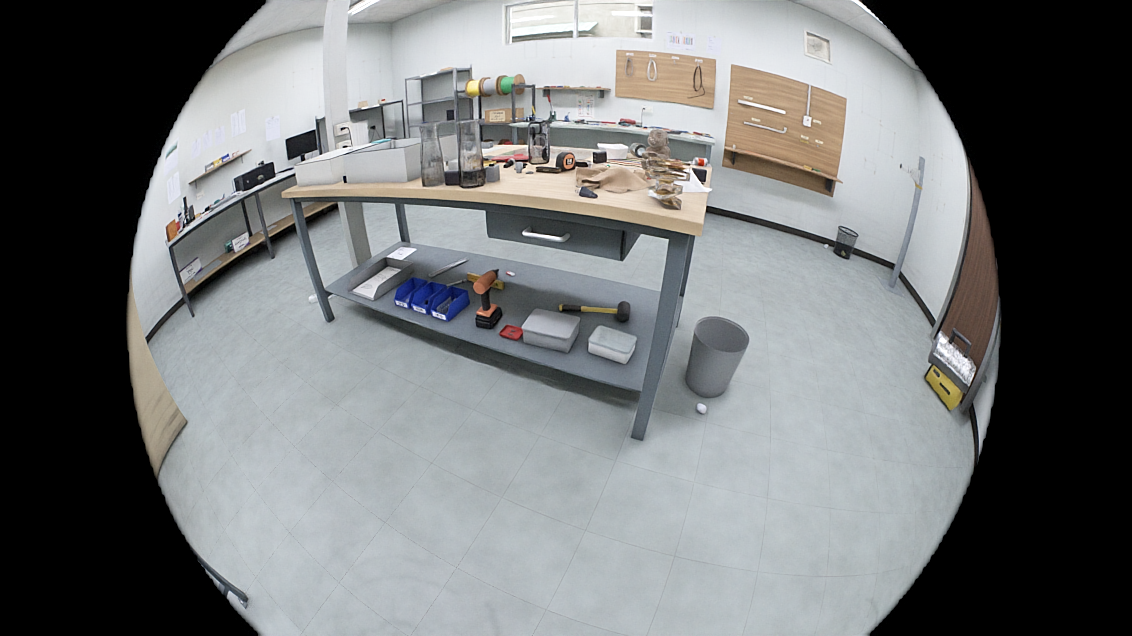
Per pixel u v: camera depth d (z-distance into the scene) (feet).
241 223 8.993
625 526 3.343
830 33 6.034
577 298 5.730
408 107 14.015
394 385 4.971
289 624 1.715
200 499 2.496
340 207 6.344
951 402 3.719
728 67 8.717
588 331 5.034
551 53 10.653
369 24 10.382
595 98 11.169
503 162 4.336
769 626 2.110
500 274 6.369
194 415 3.736
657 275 7.803
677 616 2.441
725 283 7.613
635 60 9.767
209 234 7.654
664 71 9.638
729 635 2.150
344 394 4.737
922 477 2.944
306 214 10.589
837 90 7.286
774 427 4.315
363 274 6.153
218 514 2.491
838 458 3.712
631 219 2.769
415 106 13.866
